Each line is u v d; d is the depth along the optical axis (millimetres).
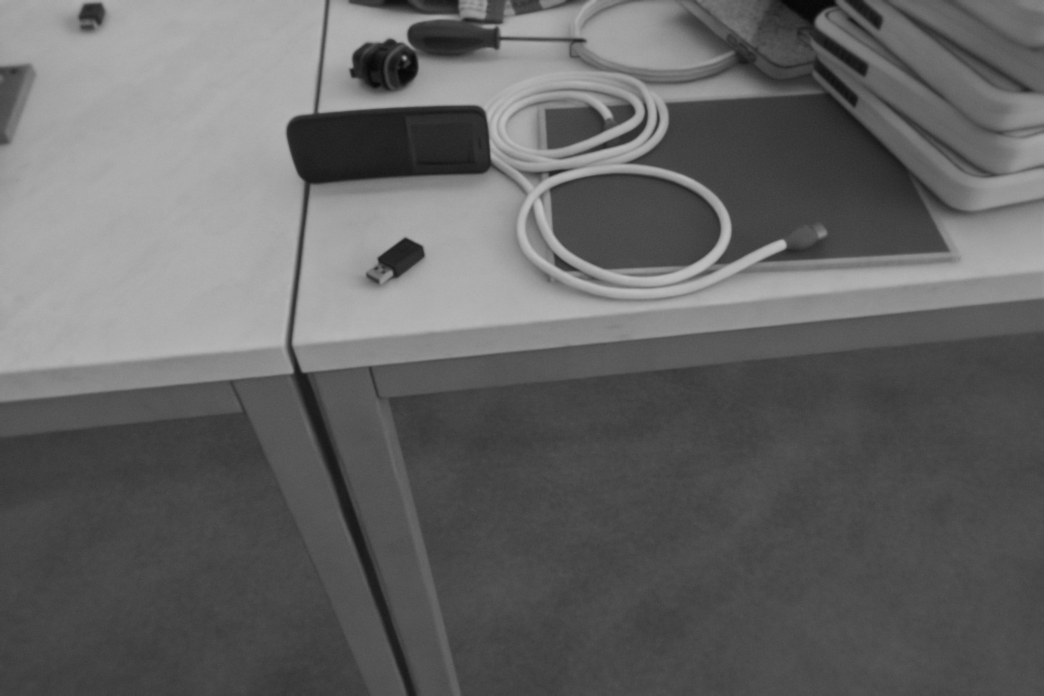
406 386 538
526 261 539
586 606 1187
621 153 595
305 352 502
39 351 500
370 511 634
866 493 1295
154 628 1193
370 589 726
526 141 629
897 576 1203
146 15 780
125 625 1198
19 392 503
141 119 665
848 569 1212
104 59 728
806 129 617
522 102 655
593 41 725
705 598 1189
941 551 1227
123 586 1238
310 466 588
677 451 1359
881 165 584
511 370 537
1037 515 1261
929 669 1115
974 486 1297
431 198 587
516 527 1276
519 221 552
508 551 1249
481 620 1179
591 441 1379
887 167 582
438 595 1207
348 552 672
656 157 602
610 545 1250
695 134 619
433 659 825
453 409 1435
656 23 741
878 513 1271
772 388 1440
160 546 1279
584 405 1430
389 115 568
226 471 1367
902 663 1121
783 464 1335
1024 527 1249
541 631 1165
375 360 513
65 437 1427
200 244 561
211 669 1150
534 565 1232
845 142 604
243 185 604
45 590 1240
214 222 576
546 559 1238
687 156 601
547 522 1280
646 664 1130
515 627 1170
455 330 501
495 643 1156
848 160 590
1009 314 546
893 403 1409
